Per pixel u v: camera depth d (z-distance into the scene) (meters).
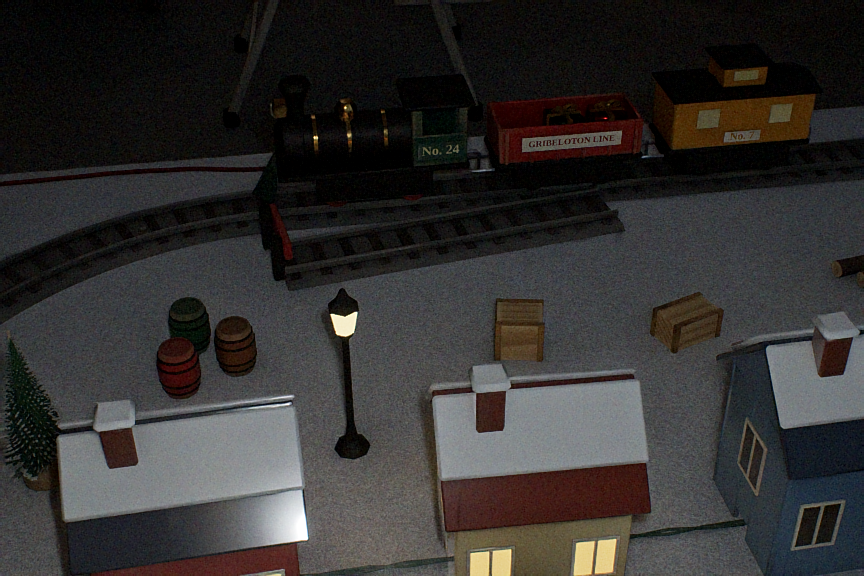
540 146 0.899
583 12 2.517
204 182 0.965
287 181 0.884
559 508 0.546
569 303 0.816
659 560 0.618
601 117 0.913
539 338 0.750
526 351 0.758
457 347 0.775
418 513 0.648
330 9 2.545
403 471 0.677
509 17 2.497
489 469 0.543
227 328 0.740
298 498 0.530
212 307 0.816
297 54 2.340
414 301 0.820
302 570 0.615
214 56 2.335
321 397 0.733
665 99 0.923
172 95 2.184
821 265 0.853
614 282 0.837
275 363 0.762
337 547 0.628
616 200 0.932
